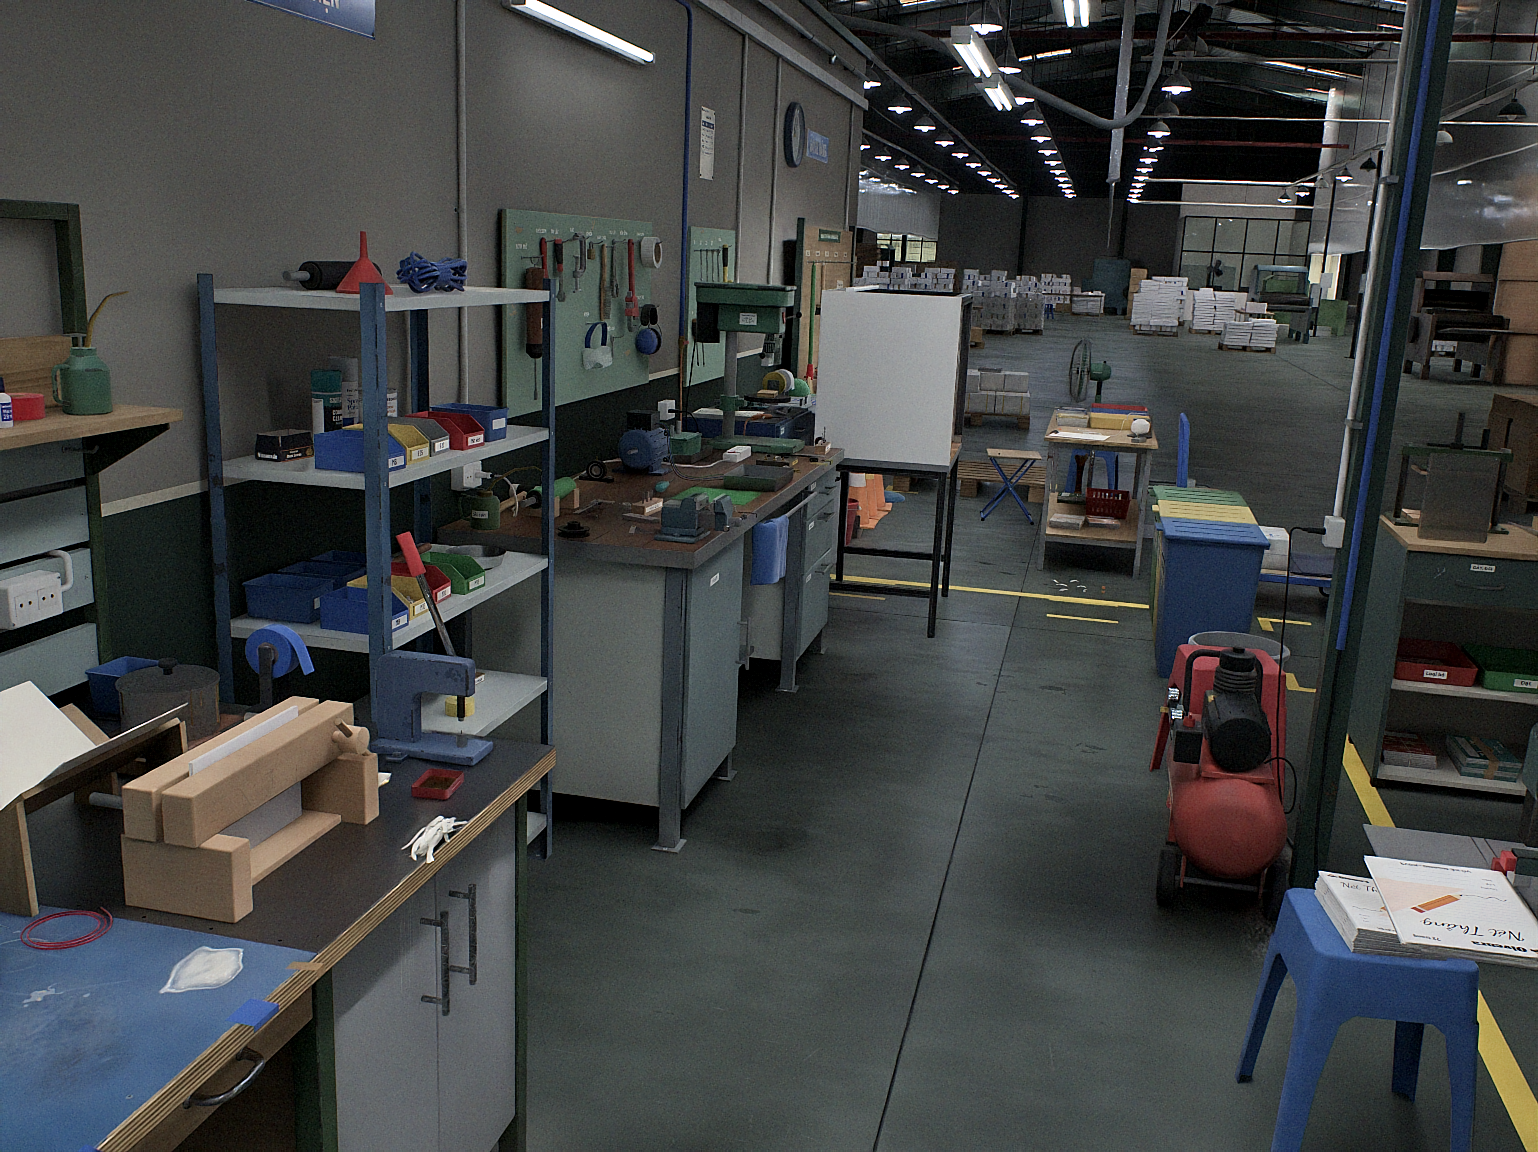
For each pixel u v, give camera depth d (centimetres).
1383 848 185.4
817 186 835.8
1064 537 756.1
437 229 369.0
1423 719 498.5
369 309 262.1
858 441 602.3
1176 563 558.6
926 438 596.0
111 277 249.8
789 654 530.0
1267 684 425.2
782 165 743.1
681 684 378.4
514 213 406.7
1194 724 359.6
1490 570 433.5
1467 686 450.8
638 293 522.0
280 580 299.2
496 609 389.1
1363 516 349.4
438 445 301.7
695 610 378.4
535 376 420.8
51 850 189.3
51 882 180.1
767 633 534.3
